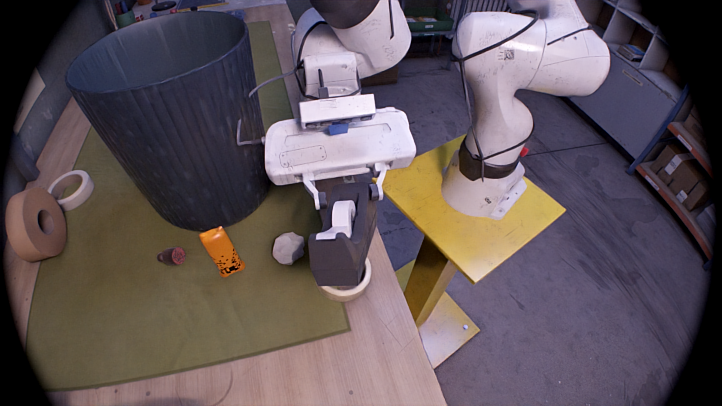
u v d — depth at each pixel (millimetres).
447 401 1198
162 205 475
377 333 471
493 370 1274
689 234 1769
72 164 678
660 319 1409
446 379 1251
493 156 572
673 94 1706
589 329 1386
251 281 515
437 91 2623
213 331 461
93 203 604
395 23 394
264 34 1130
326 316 483
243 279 516
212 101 370
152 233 565
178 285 504
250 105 439
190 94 343
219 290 502
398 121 422
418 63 2934
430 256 919
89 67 394
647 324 1395
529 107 2551
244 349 447
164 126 354
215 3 1376
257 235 571
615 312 1439
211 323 468
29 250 445
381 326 478
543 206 719
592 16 2332
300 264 538
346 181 666
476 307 1449
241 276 520
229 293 500
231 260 489
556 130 2366
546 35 416
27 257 454
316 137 411
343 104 362
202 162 419
